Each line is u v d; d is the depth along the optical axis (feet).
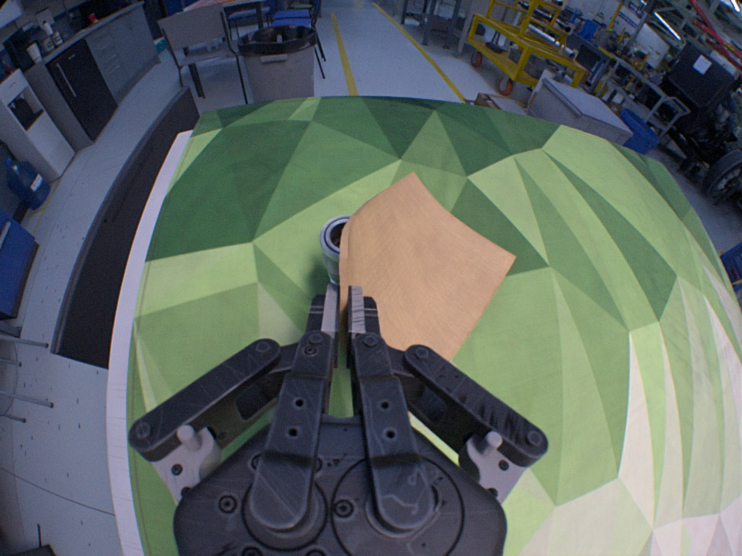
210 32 3.210
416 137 1.131
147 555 0.368
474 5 6.386
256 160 0.981
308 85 3.734
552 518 0.528
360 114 1.177
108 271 1.496
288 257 0.808
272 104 1.178
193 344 0.664
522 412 0.672
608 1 12.588
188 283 0.738
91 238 1.303
